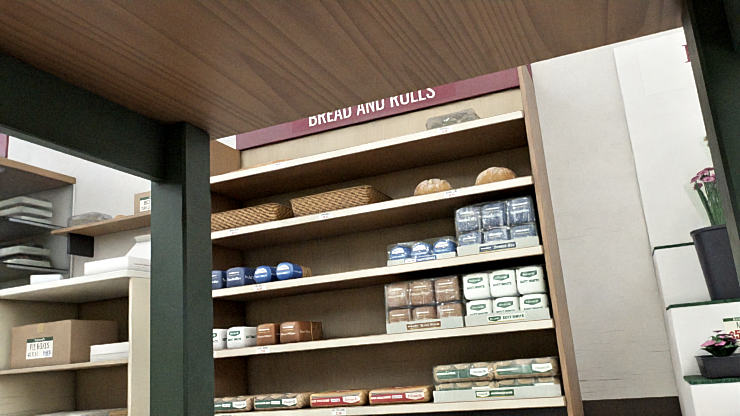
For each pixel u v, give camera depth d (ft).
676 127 9.298
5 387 11.405
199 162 2.793
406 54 2.303
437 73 2.482
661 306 8.991
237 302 11.408
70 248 12.872
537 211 9.126
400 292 9.083
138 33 2.012
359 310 10.722
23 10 1.837
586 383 9.182
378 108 11.245
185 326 2.533
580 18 2.147
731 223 1.911
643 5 2.095
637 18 2.179
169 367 2.517
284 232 10.511
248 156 12.254
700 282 8.004
